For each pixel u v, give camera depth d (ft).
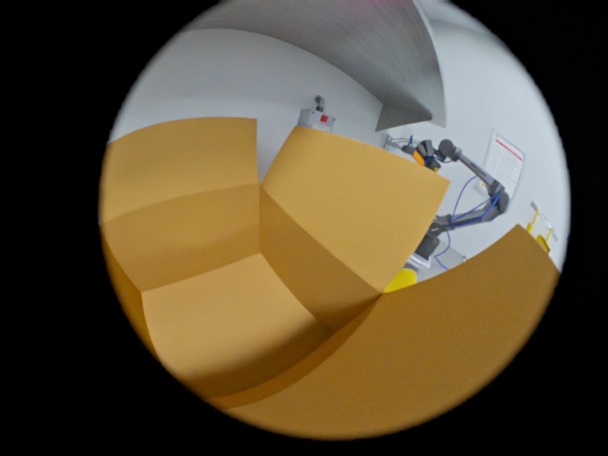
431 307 0.183
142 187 0.236
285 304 0.771
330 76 1.098
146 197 0.264
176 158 0.389
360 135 1.974
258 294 0.763
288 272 0.789
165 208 0.375
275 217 0.731
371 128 2.070
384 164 0.468
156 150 0.277
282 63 0.735
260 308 0.684
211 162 0.553
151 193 0.291
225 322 0.496
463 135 2.042
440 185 0.368
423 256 1.543
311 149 0.644
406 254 0.385
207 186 0.553
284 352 0.485
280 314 0.698
